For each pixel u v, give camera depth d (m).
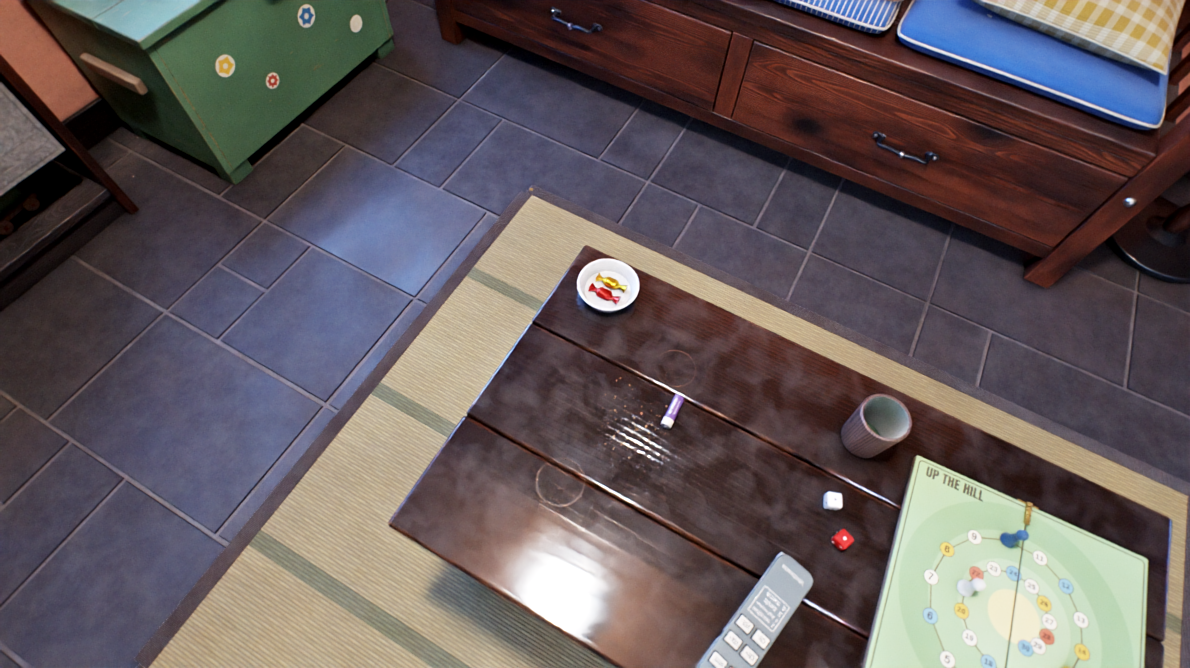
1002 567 0.758
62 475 1.190
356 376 1.322
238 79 1.436
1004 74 1.241
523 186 1.611
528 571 0.740
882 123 1.410
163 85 1.311
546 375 0.870
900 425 0.795
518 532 0.762
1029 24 1.258
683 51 1.519
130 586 1.099
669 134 1.733
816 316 1.447
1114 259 1.583
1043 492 0.819
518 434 0.825
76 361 1.308
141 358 1.319
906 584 0.743
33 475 1.190
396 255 1.483
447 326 1.388
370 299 1.419
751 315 1.441
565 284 0.948
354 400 1.289
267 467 1.216
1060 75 1.213
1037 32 1.274
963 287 1.515
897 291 1.500
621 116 1.760
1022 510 0.795
